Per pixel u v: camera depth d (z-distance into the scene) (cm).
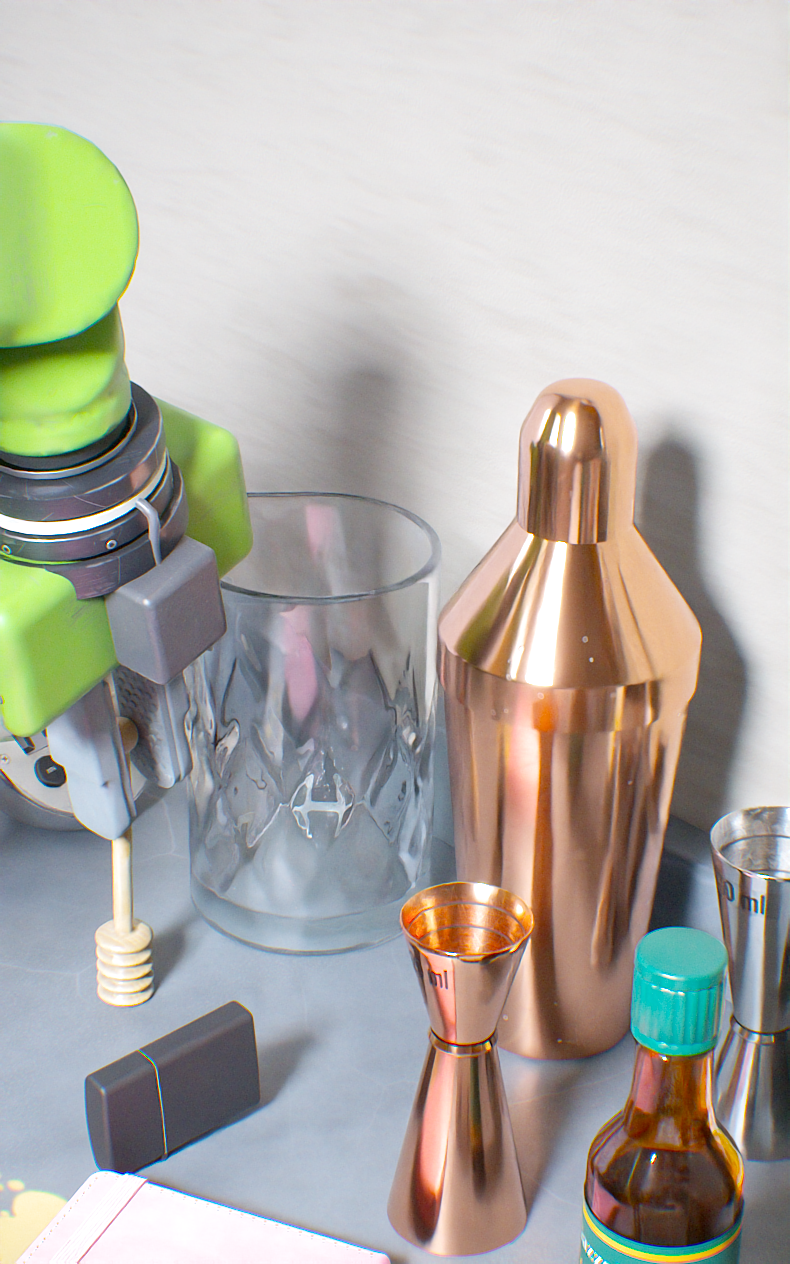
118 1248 78.6
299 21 97.9
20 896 98.5
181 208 106.6
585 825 84.4
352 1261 78.2
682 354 88.4
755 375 86.3
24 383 74.7
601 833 84.7
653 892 88.5
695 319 87.5
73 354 75.2
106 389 75.9
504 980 77.1
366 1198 82.9
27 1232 81.0
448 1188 79.8
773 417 86.2
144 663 80.2
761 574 88.7
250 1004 92.4
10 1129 85.7
